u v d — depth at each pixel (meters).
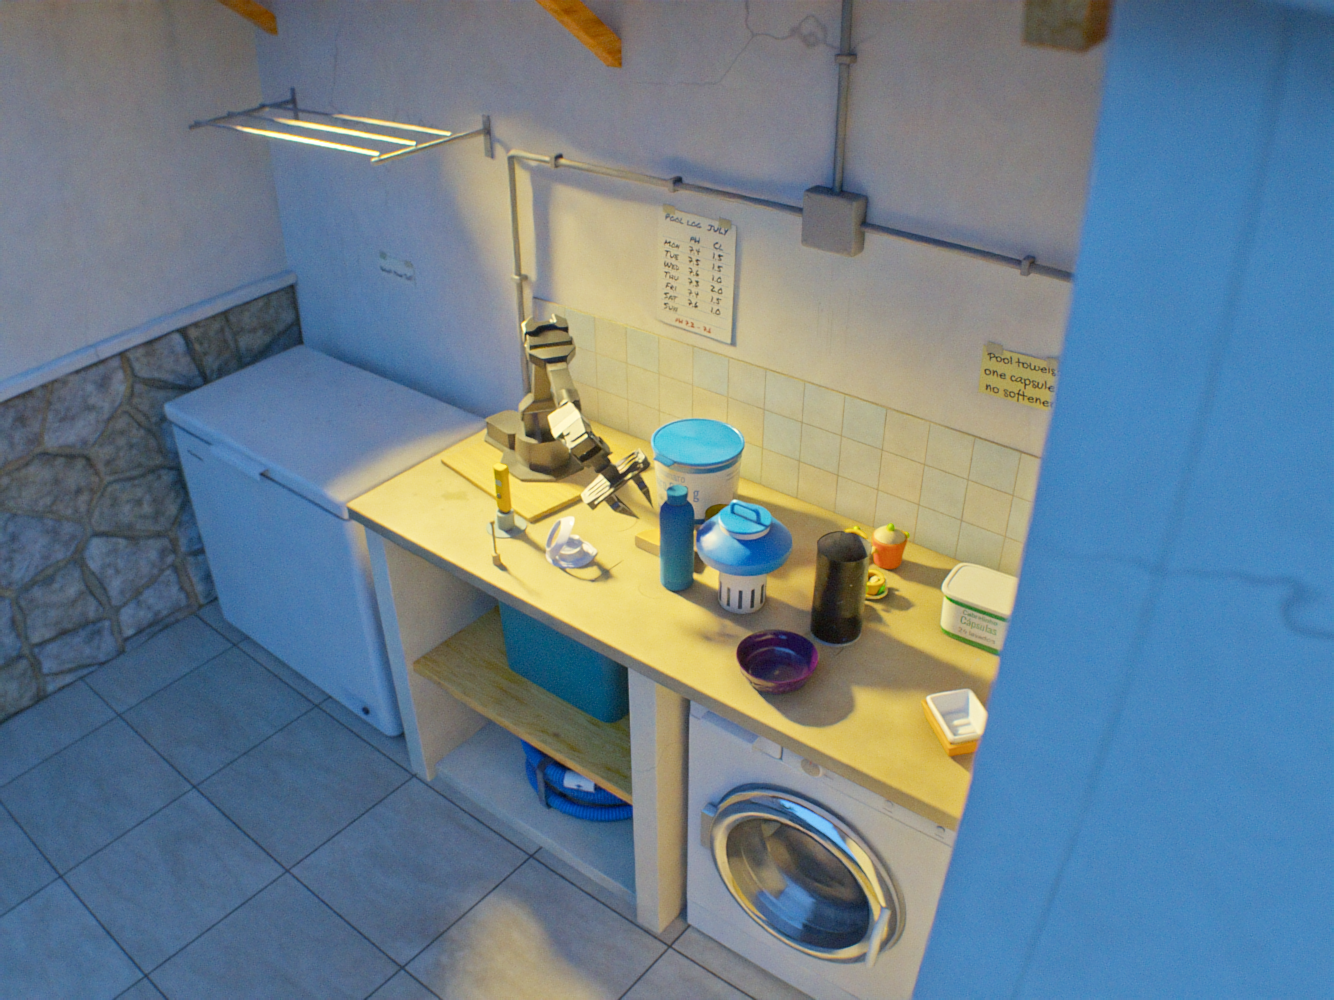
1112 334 0.654
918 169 1.961
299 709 3.167
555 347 2.252
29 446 2.882
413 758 2.921
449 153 2.737
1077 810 0.832
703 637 2.073
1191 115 0.565
